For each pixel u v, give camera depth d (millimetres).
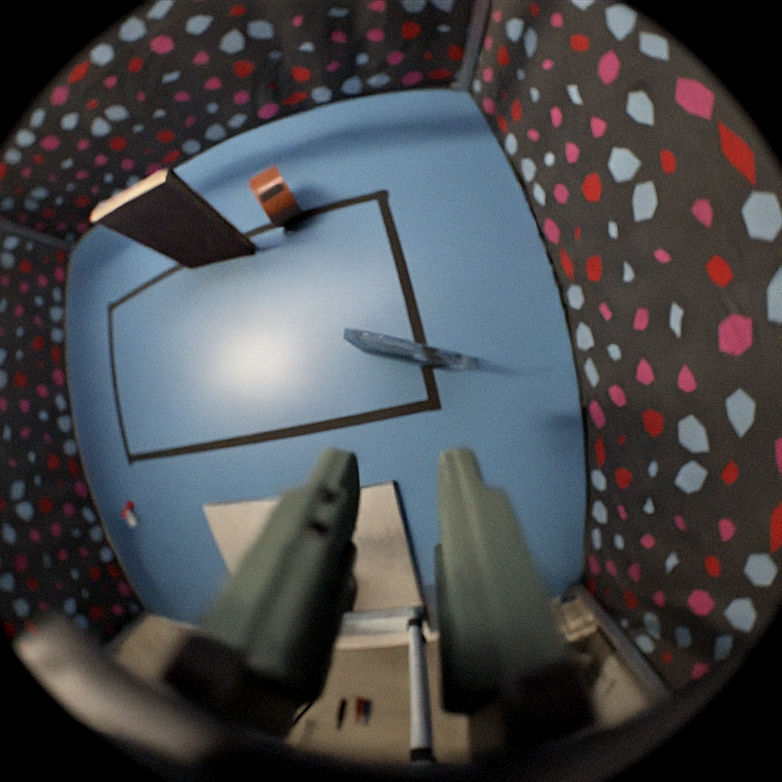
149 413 456
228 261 436
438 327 425
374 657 1272
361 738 1351
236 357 442
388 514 422
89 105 147
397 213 420
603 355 341
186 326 444
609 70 114
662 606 193
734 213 84
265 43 221
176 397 451
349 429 438
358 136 415
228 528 437
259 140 423
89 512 451
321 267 429
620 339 297
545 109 247
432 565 442
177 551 469
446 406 430
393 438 435
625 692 297
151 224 263
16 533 209
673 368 211
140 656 1450
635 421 294
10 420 269
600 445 384
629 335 277
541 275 413
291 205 363
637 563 270
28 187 183
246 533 436
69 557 335
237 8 128
